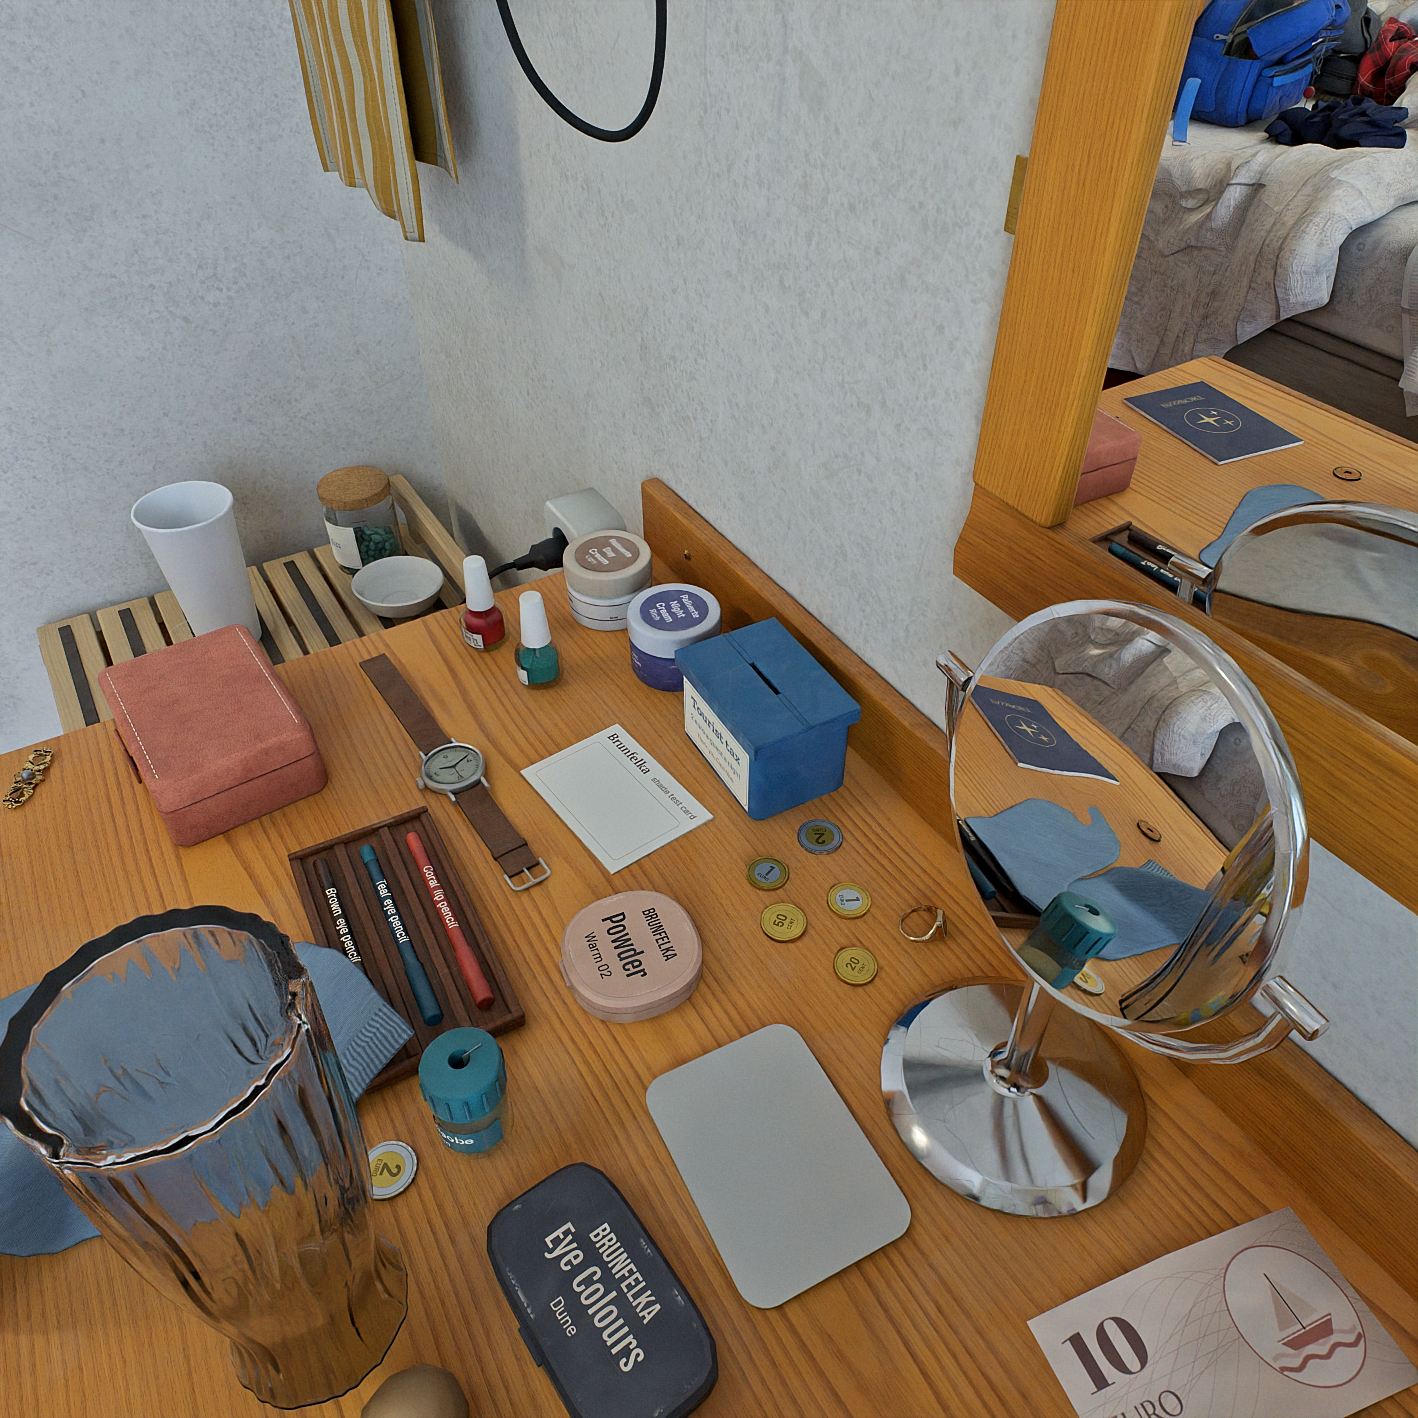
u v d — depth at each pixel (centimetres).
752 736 60.0
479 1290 45.3
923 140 48.0
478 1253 46.4
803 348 61.0
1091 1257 46.1
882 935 58.1
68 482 115.5
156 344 112.4
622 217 73.8
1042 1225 47.1
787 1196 47.6
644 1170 48.9
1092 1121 49.1
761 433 67.9
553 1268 44.6
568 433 95.7
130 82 99.7
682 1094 51.1
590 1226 45.8
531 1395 42.6
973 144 45.7
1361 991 43.7
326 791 66.2
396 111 80.2
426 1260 46.2
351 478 122.0
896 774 64.8
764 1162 48.7
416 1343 43.9
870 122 50.4
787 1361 43.3
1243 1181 48.5
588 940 55.9
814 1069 52.0
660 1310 43.5
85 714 109.0
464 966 55.1
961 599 56.6
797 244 58.2
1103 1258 46.1
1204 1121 50.5
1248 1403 41.8
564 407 94.4
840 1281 45.5
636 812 64.5
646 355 77.7
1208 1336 43.4
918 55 46.6
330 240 115.2
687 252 68.1
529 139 82.0
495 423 112.1
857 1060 52.8
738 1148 49.2
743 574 73.1
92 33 96.6
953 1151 48.3
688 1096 51.0
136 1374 43.3
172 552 106.0
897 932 58.2
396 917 57.5
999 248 46.4
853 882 60.7
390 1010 52.5
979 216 46.7
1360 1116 44.8
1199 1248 45.9
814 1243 46.2
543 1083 52.0
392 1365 43.4
